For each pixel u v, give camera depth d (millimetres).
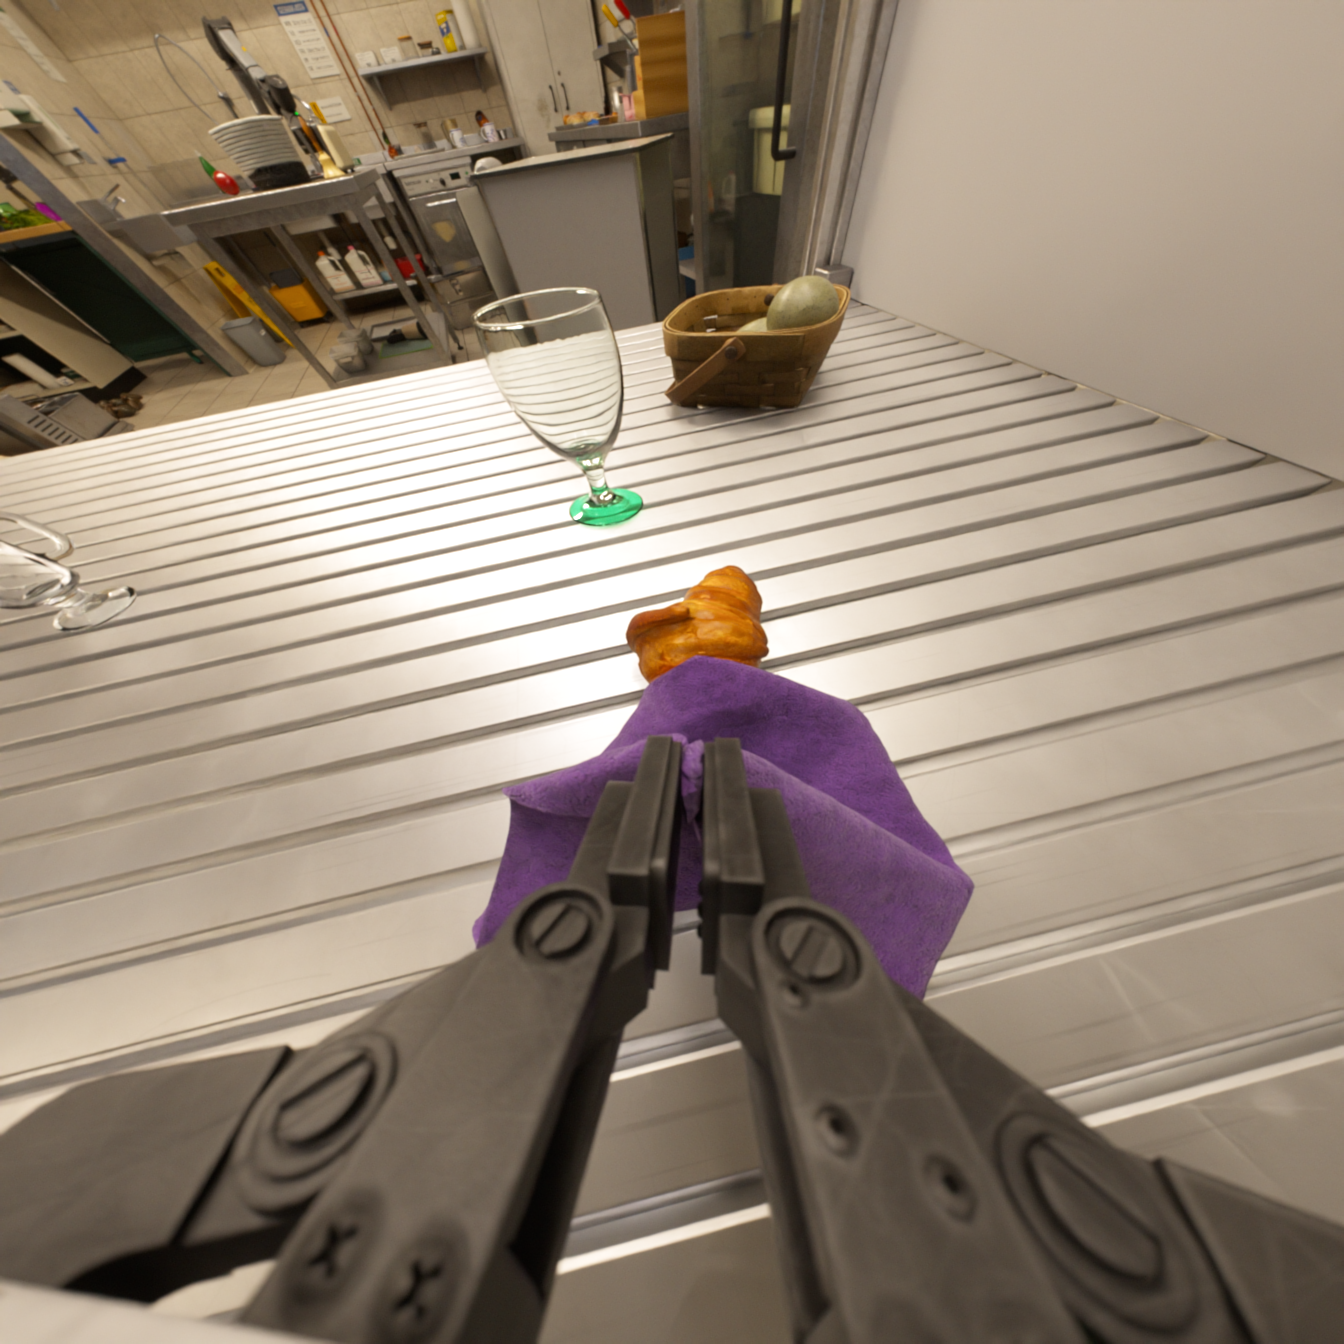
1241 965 134
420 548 327
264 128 1385
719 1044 138
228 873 190
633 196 1009
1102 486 279
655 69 1403
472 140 3294
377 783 208
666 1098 131
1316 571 220
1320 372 248
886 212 467
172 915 181
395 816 208
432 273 2927
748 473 337
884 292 509
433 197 3185
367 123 3117
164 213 1431
